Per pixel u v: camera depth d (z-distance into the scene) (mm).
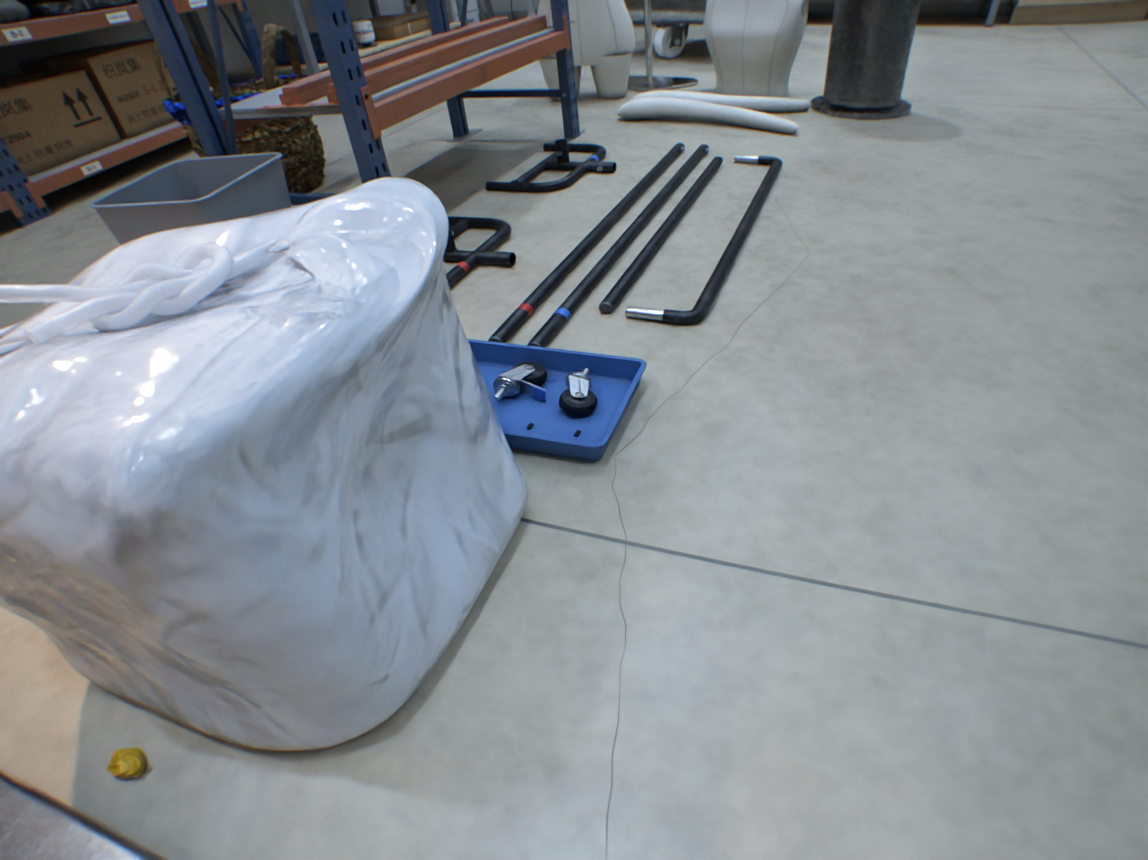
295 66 1671
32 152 1938
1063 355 966
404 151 2044
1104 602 634
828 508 773
